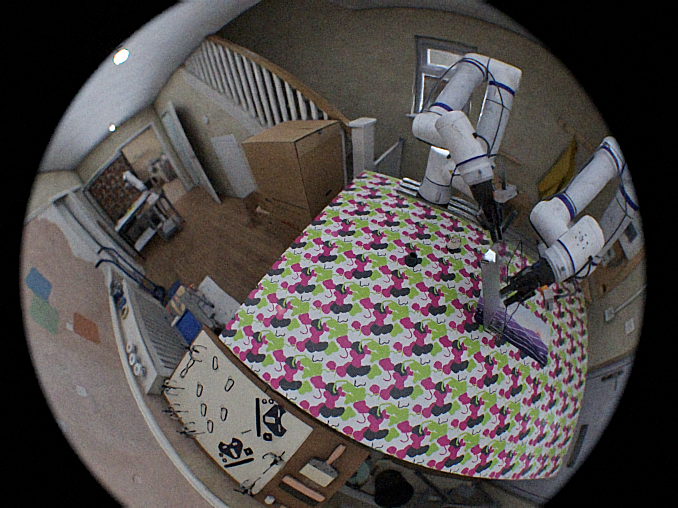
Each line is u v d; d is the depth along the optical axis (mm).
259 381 697
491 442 328
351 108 1700
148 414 434
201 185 3417
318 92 1659
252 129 1400
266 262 1968
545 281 259
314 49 1104
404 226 868
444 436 398
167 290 1931
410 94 1231
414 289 695
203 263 2083
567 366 346
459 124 293
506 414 370
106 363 412
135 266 1945
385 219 901
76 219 750
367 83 1331
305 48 1110
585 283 547
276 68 787
